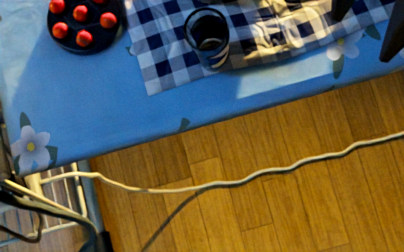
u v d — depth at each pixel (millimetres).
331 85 825
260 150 1724
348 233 1668
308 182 1699
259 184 1708
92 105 837
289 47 830
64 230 1726
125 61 844
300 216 1685
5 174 847
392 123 1710
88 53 842
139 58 842
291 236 1678
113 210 1725
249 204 1701
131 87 837
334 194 1689
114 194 1733
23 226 1736
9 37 863
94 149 830
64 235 1723
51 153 830
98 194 1736
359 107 1725
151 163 1741
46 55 854
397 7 541
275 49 831
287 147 1720
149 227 1710
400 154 1694
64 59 851
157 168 1737
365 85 1734
